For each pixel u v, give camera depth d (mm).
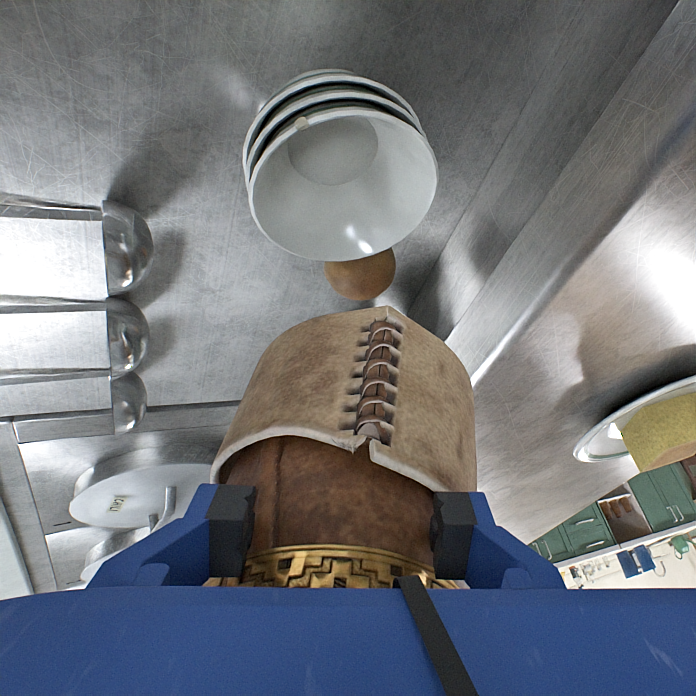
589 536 4438
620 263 286
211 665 86
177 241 509
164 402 715
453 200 575
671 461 505
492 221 546
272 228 399
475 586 143
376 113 343
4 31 343
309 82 355
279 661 88
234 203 494
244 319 629
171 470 803
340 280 563
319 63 414
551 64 472
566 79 455
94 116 394
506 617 102
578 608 106
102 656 86
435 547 149
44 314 530
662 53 227
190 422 775
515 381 370
